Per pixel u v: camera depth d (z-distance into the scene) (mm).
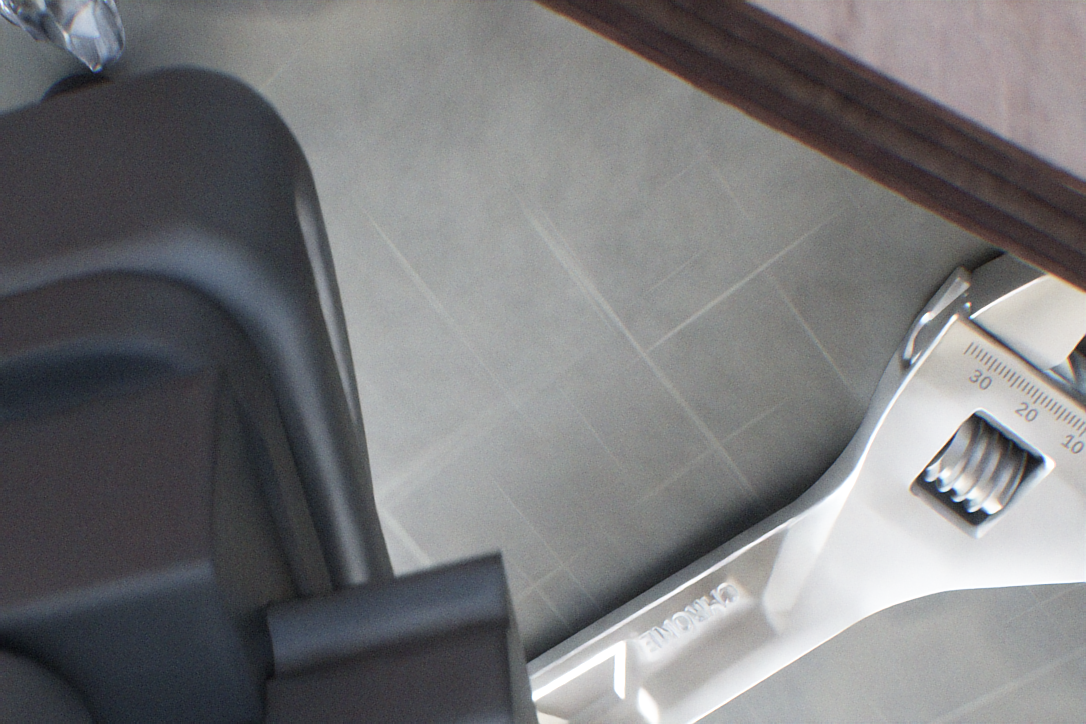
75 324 59
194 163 65
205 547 54
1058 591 331
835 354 313
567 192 307
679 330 317
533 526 351
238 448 59
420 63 300
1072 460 297
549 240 313
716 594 338
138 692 56
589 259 313
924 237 296
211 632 55
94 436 58
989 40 121
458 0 291
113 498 56
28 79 320
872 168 116
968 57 118
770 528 328
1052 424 294
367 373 339
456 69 299
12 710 51
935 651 346
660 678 354
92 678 56
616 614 352
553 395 332
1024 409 294
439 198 314
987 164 114
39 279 63
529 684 63
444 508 354
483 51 296
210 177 65
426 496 353
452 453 346
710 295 312
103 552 55
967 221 117
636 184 303
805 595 331
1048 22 125
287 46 304
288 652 60
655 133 297
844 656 352
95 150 66
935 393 296
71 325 59
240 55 307
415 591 59
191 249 63
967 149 114
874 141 115
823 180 294
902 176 116
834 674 355
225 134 66
